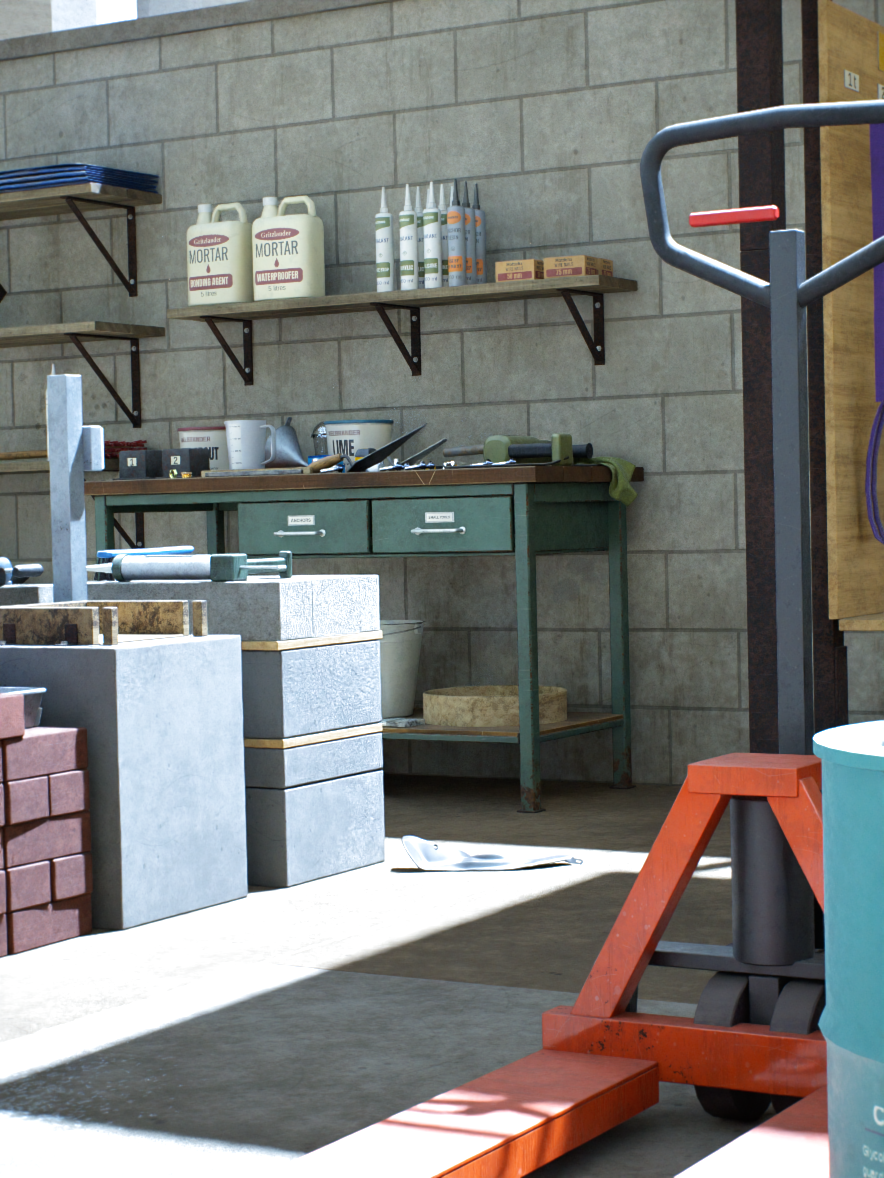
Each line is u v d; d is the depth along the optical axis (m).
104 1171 2.709
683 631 6.267
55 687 4.340
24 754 4.098
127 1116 2.955
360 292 6.735
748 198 3.891
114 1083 3.130
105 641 4.340
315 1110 2.963
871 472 4.211
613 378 6.341
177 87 7.031
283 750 4.721
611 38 6.302
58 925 4.179
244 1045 3.336
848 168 4.115
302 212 6.824
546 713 6.041
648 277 6.276
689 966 2.876
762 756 2.864
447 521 5.897
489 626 6.567
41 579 7.374
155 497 6.363
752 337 3.898
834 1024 1.591
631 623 6.344
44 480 7.352
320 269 6.635
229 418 6.985
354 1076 3.137
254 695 4.749
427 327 6.628
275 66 6.850
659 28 6.230
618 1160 2.704
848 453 4.111
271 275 6.625
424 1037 3.360
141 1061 3.253
